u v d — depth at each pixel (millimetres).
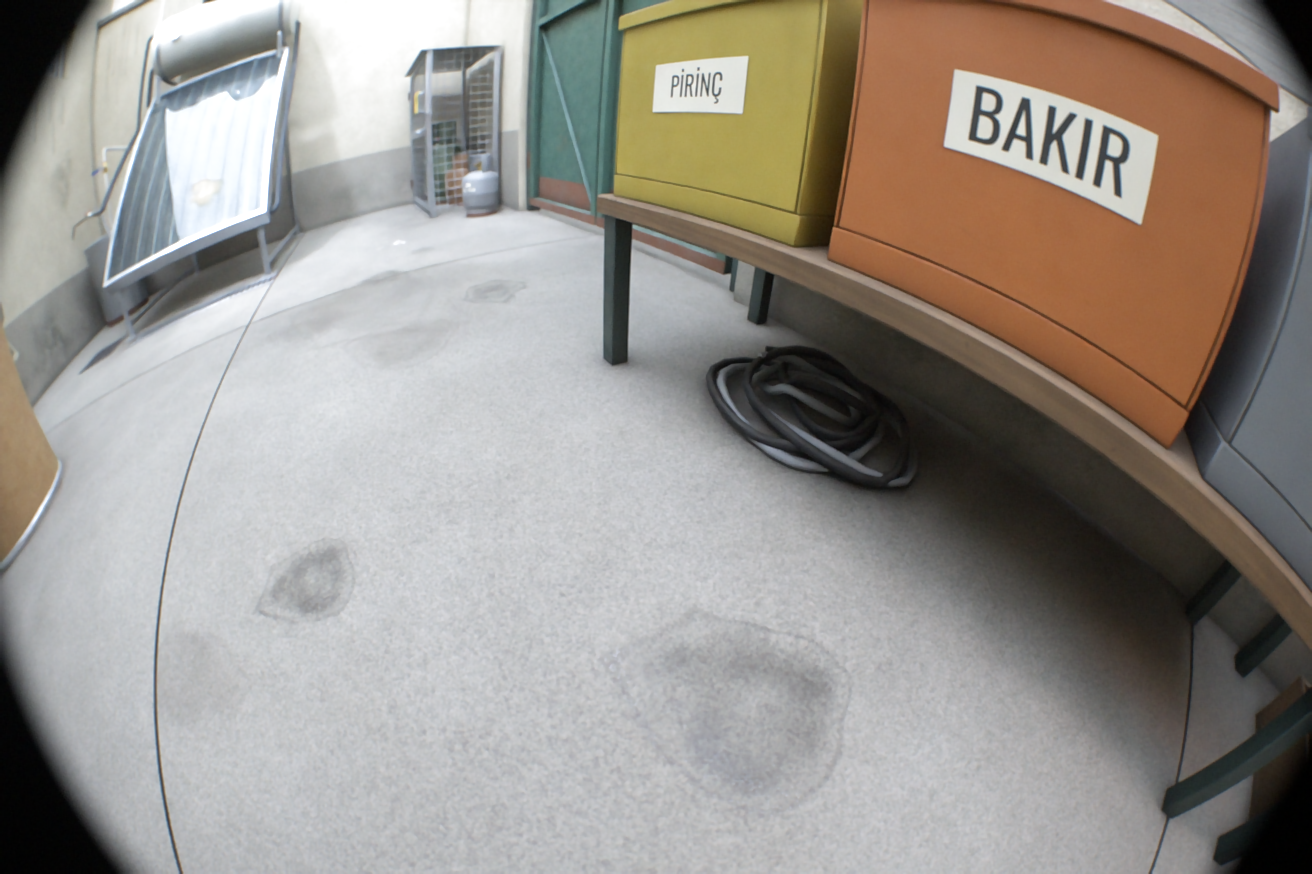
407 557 426
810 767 287
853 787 267
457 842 203
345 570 392
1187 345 154
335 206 2275
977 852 188
